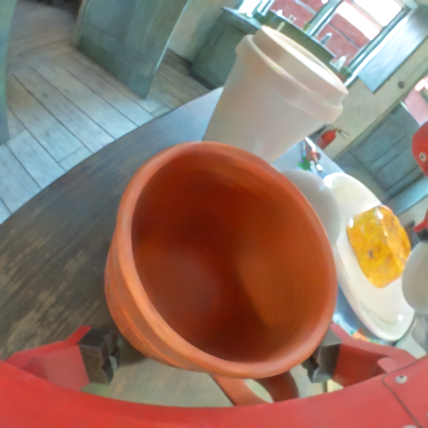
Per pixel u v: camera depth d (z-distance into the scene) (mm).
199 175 104
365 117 1885
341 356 69
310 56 165
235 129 170
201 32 2061
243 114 158
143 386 112
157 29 1247
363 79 1437
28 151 1024
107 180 169
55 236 131
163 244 145
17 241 116
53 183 146
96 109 1391
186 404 116
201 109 272
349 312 217
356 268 244
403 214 2202
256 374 55
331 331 79
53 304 112
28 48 1367
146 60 1410
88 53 1593
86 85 1461
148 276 137
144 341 69
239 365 56
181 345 51
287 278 111
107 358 75
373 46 1632
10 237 114
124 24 1304
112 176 173
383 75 1171
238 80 149
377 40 1568
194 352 52
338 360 70
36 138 1081
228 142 182
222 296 146
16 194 899
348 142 2115
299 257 107
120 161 183
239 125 166
